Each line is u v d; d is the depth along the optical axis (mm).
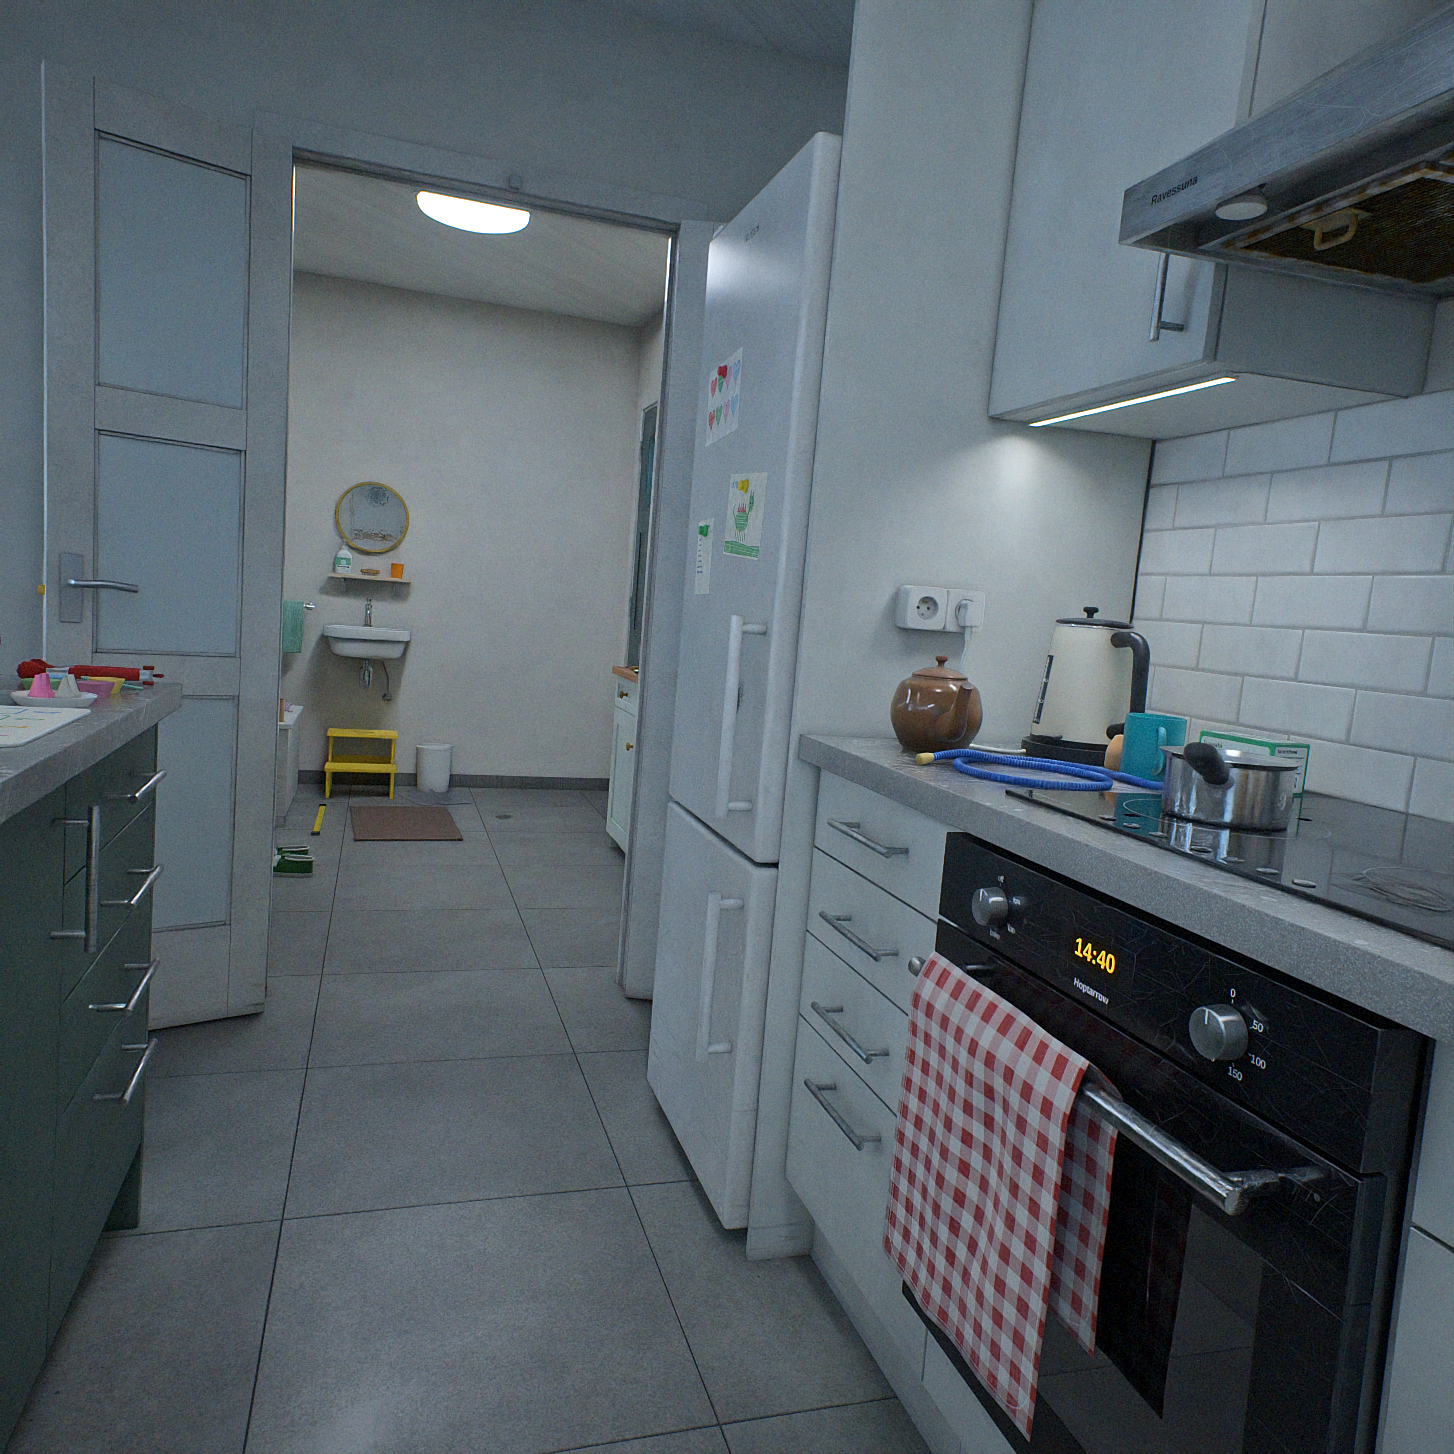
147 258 2401
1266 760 1269
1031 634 1890
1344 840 1160
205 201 2453
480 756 5973
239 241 2503
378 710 5786
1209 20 1364
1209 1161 891
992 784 1395
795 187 1777
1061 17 1667
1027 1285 999
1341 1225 774
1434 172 1047
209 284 2477
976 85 1736
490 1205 1986
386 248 4916
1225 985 881
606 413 5943
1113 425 1801
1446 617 1387
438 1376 1561
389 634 5435
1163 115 1434
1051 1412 1078
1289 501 1629
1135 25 1499
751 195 2927
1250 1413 846
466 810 5360
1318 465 1586
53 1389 1497
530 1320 1690
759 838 1818
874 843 1501
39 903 1192
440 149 2679
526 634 5964
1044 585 1885
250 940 2702
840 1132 1665
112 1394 1493
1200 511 1802
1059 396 1618
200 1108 2261
